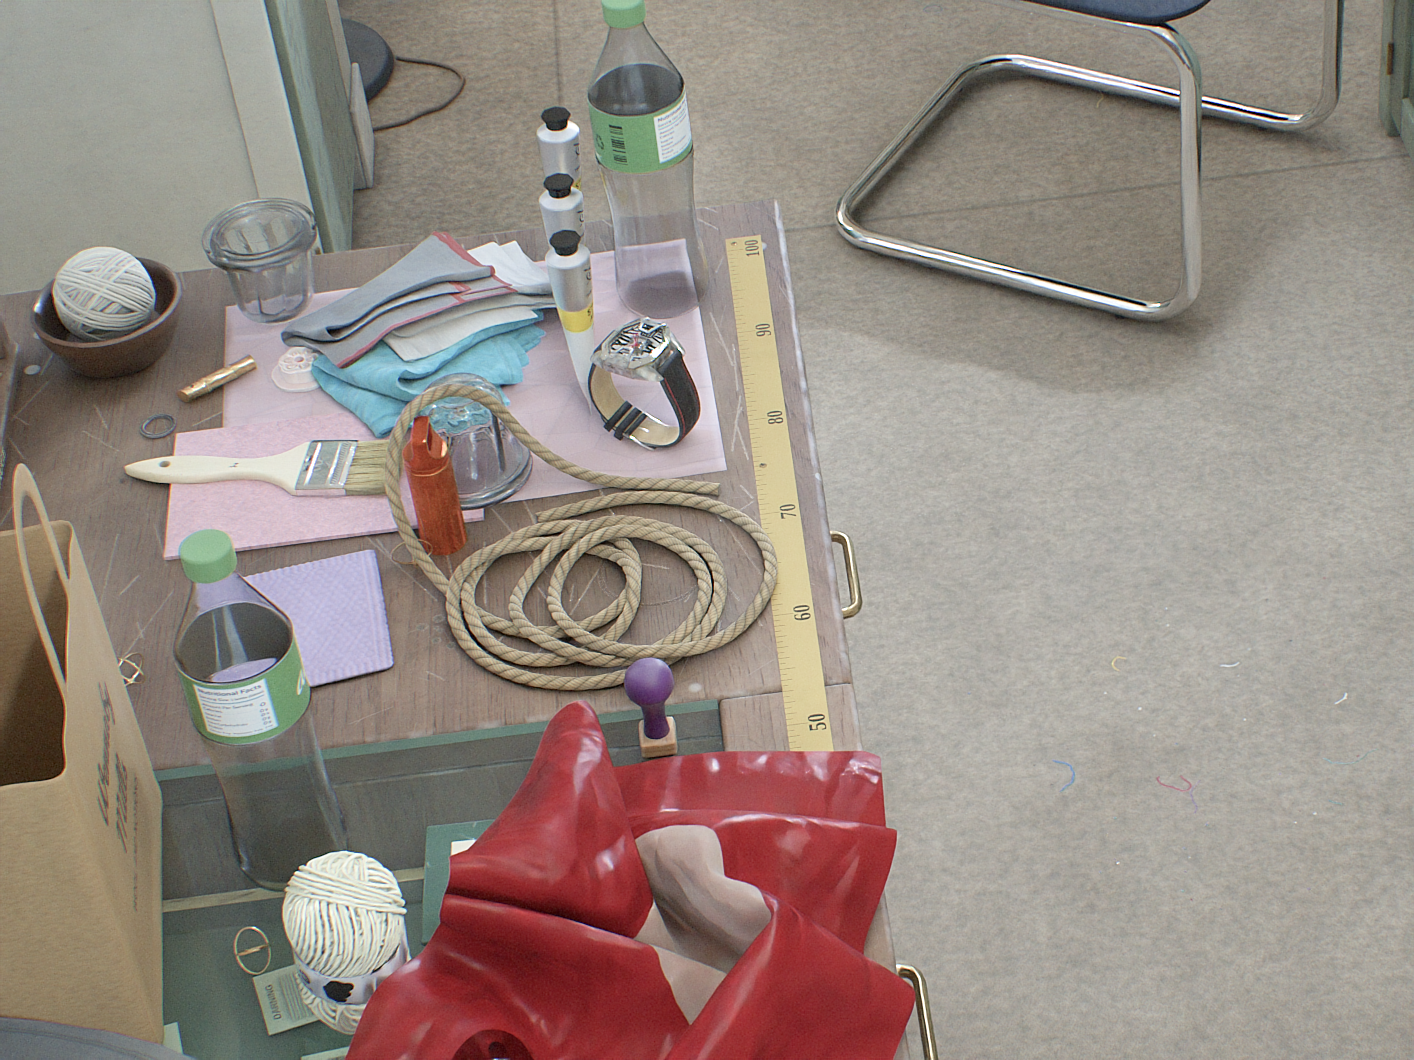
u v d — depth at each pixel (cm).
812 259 377.2
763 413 207.3
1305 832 299.9
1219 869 297.0
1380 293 364.2
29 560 170.5
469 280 217.1
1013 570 331.6
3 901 158.9
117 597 197.7
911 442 349.2
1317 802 302.8
